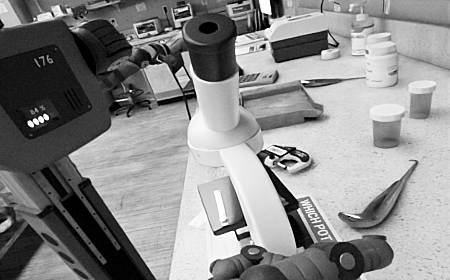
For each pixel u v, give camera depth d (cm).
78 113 49.8
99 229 74.7
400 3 83.5
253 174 21.0
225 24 15.4
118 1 350.5
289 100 68.3
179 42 86.8
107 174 248.8
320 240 33.3
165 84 370.3
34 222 66.3
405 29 80.3
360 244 12.8
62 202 66.1
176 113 350.5
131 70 80.8
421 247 29.8
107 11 377.9
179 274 33.5
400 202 35.8
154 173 232.6
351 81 75.6
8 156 42.6
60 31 47.5
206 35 15.1
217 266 14.6
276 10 249.3
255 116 64.3
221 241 36.4
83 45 51.8
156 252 156.3
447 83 62.2
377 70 65.8
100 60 54.3
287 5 213.8
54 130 46.7
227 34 15.1
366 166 43.4
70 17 380.3
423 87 48.3
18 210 65.3
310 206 38.4
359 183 40.4
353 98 65.9
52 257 170.9
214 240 36.8
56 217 65.2
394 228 32.6
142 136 308.5
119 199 210.2
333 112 61.9
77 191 68.5
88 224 72.0
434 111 53.1
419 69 72.6
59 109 47.0
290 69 97.8
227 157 22.6
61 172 65.0
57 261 167.0
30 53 43.0
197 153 25.1
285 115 59.4
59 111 47.0
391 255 12.9
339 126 55.9
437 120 50.2
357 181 40.9
